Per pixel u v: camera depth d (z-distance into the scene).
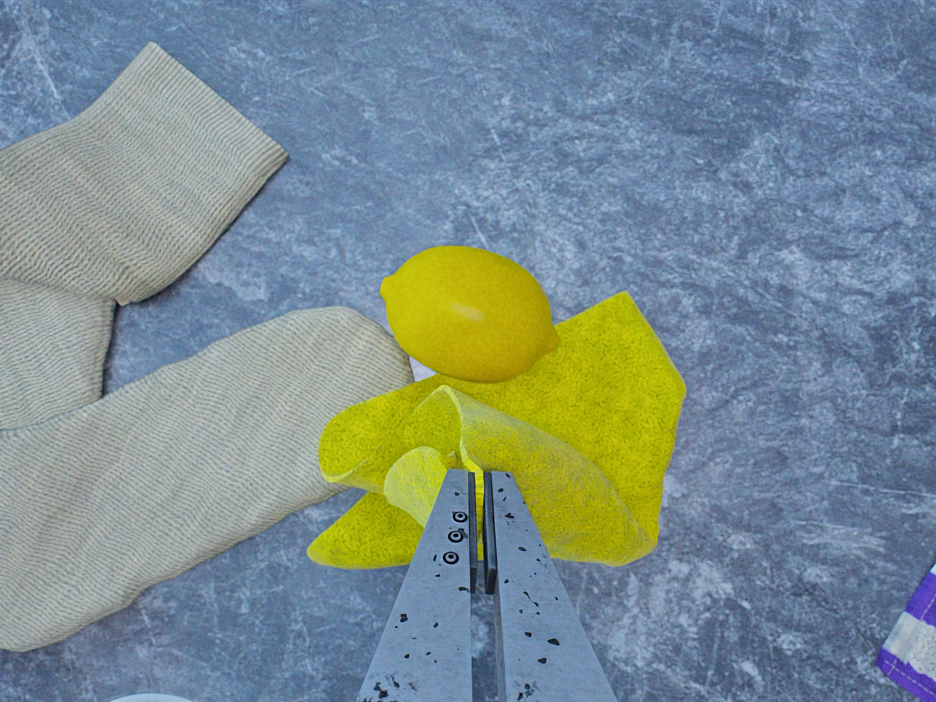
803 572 0.274
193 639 0.271
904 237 0.286
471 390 0.277
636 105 0.290
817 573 0.274
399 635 0.122
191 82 0.282
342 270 0.284
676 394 0.260
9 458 0.259
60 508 0.263
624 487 0.265
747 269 0.285
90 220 0.259
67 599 0.264
